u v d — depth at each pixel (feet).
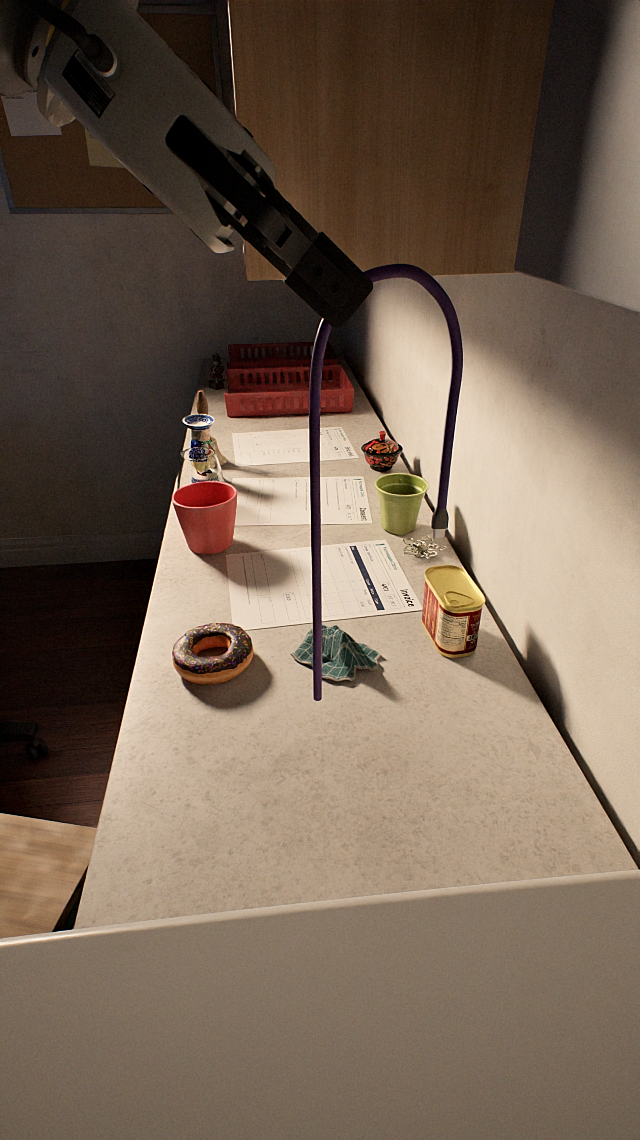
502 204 2.310
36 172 6.510
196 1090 0.548
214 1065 0.562
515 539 2.791
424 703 2.478
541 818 2.033
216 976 0.622
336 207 2.259
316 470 1.345
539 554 2.557
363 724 2.386
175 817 2.050
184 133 0.942
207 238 0.989
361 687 2.559
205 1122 0.530
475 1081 0.551
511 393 2.739
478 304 3.074
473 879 1.860
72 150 6.445
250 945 0.646
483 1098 0.541
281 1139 0.520
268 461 4.628
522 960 0.632
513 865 1.897
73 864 2.500
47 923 2.308
